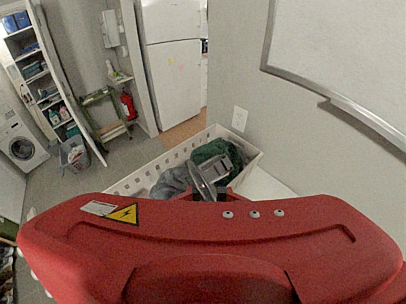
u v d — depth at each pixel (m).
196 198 0.125
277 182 0.593
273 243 0.052
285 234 0.054
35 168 1.542
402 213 0.192
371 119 0.200
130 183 0.492
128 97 1.689
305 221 0.060
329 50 0.236
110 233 0.057
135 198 0.092
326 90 0.291
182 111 2.074
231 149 0.610
